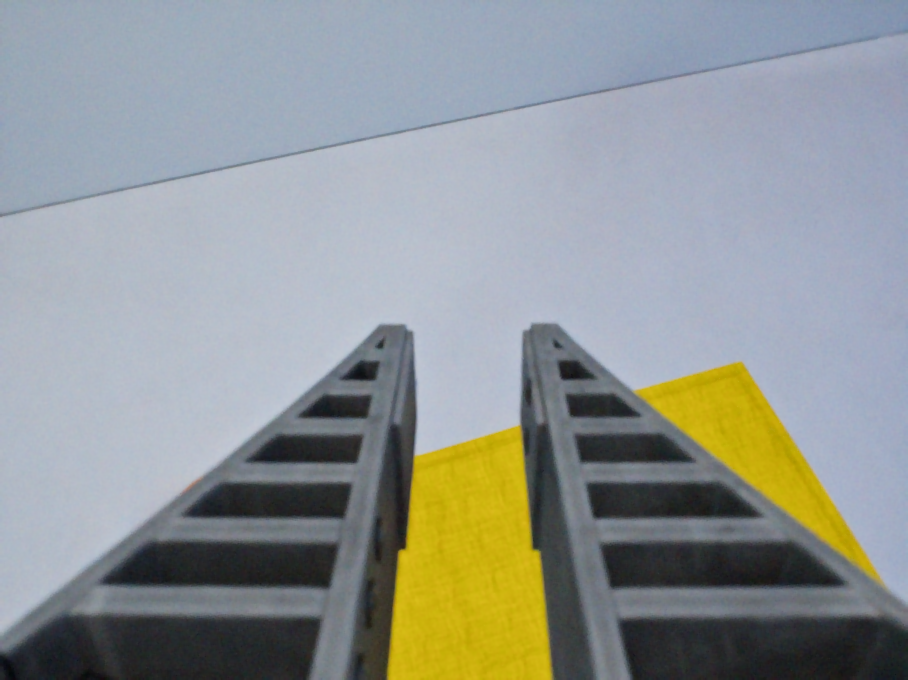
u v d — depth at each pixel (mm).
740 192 755
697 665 62
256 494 77
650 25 790
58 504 561
